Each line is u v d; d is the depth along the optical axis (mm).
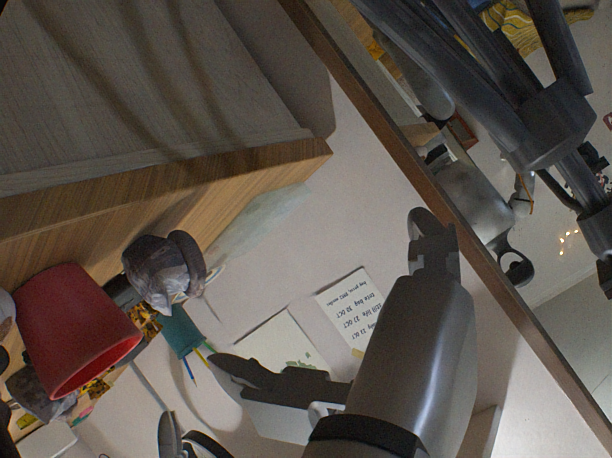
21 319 295
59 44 374
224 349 952
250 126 600
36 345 293
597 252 348
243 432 1027
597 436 734
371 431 139
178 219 469
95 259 382
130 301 502
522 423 798
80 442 1356
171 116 476
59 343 296
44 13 371
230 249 793
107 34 442
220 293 904
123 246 411
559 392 759
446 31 396
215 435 1069
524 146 321
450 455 173
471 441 728
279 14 693
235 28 721
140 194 364
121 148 392
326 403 175
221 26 670
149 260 408
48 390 295
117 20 467
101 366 380
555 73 328
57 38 375
